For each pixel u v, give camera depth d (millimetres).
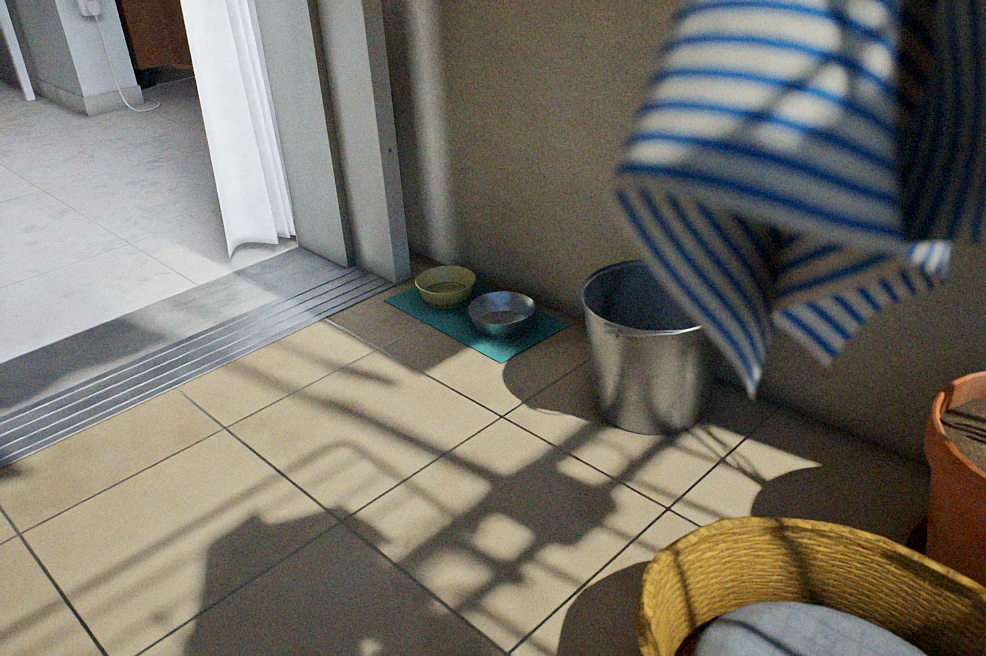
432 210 1832
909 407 1198
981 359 1097
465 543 1122
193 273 1898
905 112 408
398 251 1770
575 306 1623
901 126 413
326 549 1125
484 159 1643
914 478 1192
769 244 428
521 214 1629
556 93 1441
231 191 1911
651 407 1270
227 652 986
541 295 1682
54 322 1725
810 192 263
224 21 1714
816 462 1232
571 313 1639
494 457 1277
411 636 994
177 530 1170
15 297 1834
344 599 1048
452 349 1558
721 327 419
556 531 1134
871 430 1258
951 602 872
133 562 1121
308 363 1539
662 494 1188
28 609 1058
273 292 1797
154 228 2144
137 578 1095
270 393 1458
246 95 1828
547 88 1451
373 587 1063
